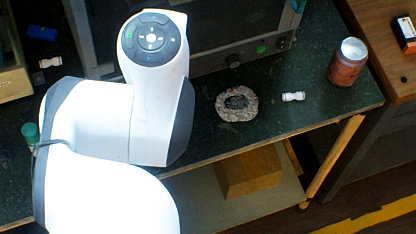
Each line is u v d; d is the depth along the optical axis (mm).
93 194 503
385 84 1352
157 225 490
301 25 1400
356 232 2012
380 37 1374
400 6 1414
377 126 1492
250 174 1766
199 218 1837
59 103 707
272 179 1823
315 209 2037
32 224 1783
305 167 2098
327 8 1424
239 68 1343
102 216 472
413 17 1403
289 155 1964
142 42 697
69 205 507
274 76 1340
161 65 694
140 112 711
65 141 630
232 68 1342
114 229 460
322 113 1309
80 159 578
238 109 1282
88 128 713
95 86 734
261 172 1770
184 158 1248
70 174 553
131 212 483
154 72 695
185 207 1849
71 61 1327
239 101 1284
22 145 1240
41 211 566
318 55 1369
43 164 585
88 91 726
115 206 484
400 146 1976
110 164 561
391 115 1454
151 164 746
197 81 1324
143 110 710
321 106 1316
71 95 719
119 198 495
